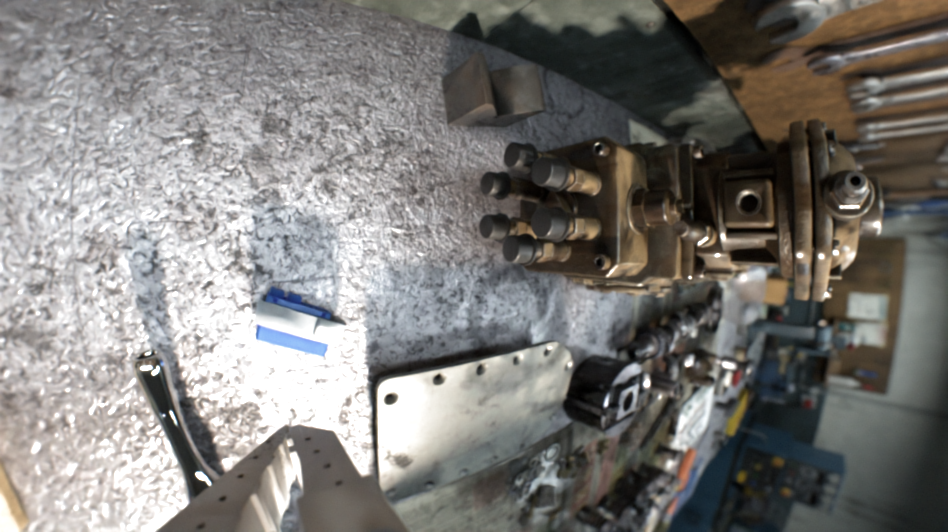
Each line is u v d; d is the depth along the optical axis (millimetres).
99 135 113
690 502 2161
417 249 234
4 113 81
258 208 171
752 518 1905
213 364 155
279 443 85
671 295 492
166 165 137
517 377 257
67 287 106
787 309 2220
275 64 168
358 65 201
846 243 101
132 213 127
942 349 1215
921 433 1259
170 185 139
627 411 315
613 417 306
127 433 121
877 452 1490
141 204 130
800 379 2114
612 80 323
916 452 1264
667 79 302
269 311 154
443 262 246
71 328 107
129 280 127
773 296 798
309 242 190
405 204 227
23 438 86
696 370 543
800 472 1583
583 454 363
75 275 109
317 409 192
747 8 148
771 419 2299
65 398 102
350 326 207
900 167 408
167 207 139
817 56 162
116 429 118
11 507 75
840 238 102
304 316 165
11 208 87
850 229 99
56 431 97
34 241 95
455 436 236
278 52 168
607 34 235
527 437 295
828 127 305
